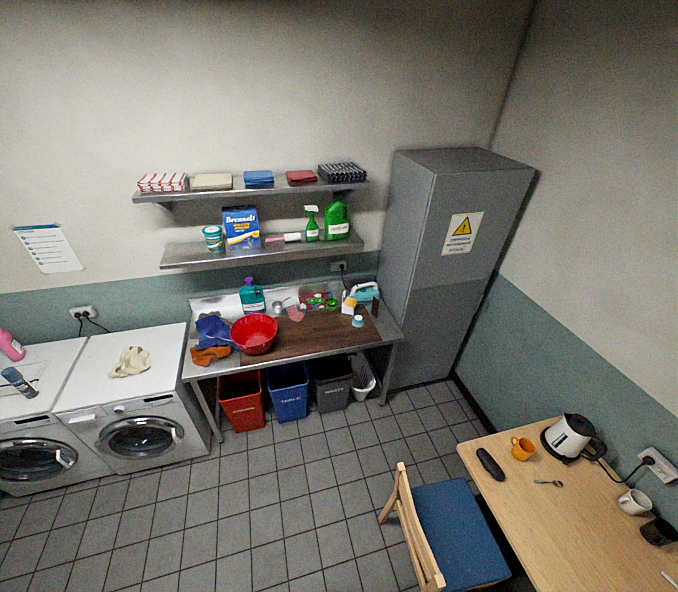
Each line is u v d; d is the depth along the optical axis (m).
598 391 1.523
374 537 1.857
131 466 2.052
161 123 1.464
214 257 1.717
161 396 1.692
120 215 1.669
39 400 1.611
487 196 1.610
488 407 2.366
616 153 1.304
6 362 1.803
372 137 1.754
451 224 1.663
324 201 1.921
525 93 1.678
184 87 1.403
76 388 1.673
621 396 1.423
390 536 1.863
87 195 1.570
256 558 1.767
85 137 1.423
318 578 1.705
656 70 1.142
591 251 1.460
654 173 1.191
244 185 1.565
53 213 1.582
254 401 2.120
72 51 1.243
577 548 1.244
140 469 2.102
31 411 1.560
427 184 1.537
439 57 1.590
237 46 1.362
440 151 1.832
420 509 1.587
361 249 2.223
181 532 1.856
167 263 1.657
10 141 1.365
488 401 2.356
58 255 1.714
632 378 1.367
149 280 1.949
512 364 2.058
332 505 1.986
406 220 1.809
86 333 2.071
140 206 1.667
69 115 1.361
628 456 1.430
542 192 1.664
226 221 1.662
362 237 2.161
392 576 1.718
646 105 1.185
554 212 1.614
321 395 2.296
